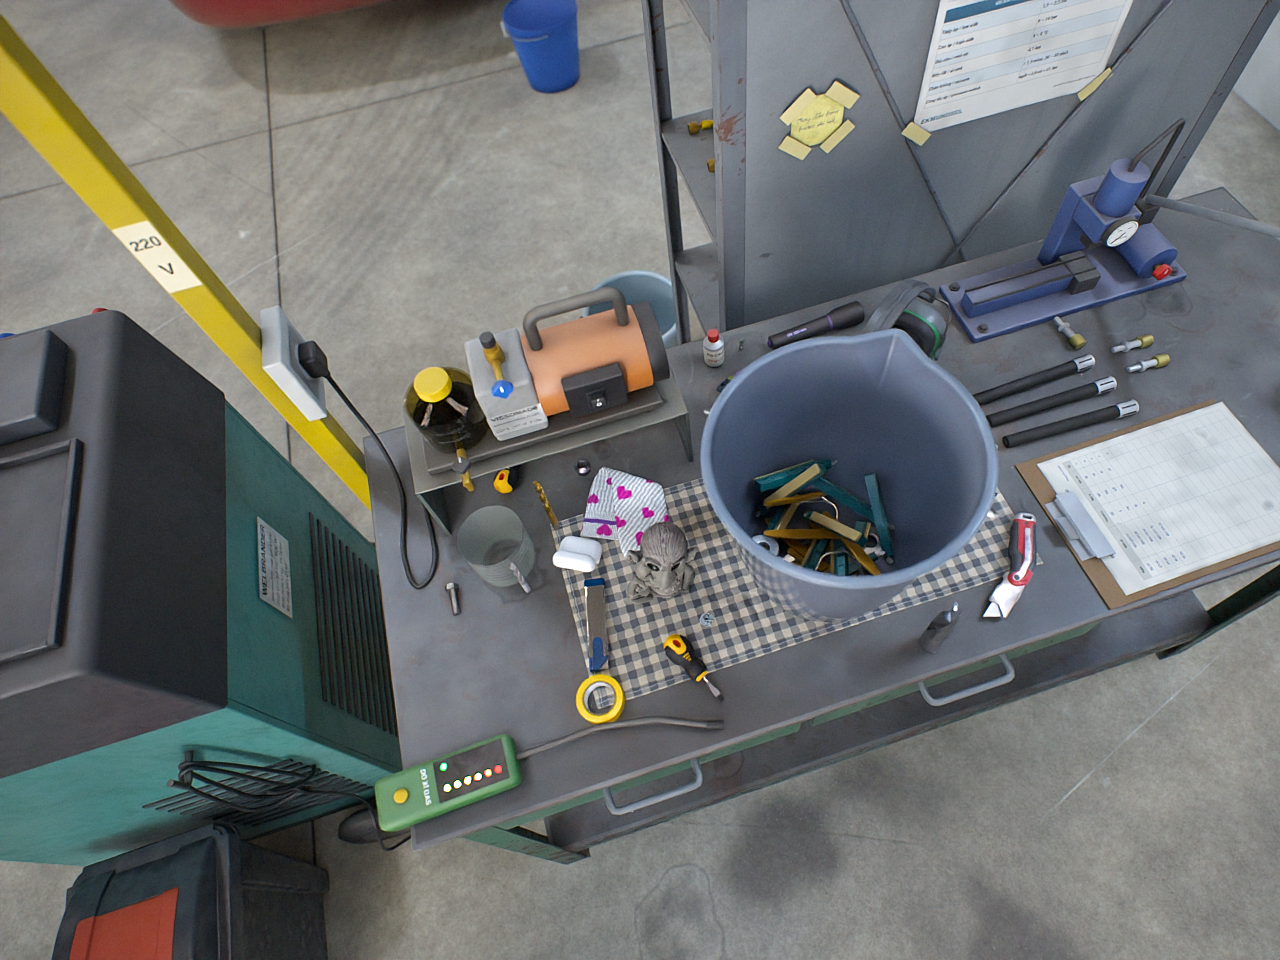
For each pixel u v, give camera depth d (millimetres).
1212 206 1311
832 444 1027
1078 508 1046
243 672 1081
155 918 1224
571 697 979
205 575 1061
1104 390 1128
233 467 1238
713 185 1333
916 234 1309
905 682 956
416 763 953
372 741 1451
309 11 2902
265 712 1106
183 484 1086
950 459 884
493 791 906
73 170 705
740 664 983
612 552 1075
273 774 1296
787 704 953
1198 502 1040
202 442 1166
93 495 929
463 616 1046
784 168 1105
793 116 1022
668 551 920
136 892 1260
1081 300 1215
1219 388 1131
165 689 916
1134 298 1226
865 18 947
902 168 1173
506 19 2886
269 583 1228
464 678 1003
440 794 900
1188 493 1048
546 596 1051
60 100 672
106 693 871
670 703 966
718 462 869
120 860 1316
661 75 1357
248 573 1181
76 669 818
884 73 1022
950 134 1145
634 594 988
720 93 974
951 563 1027
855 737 1574
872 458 1018
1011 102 1119
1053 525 1044
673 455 1148
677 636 976
